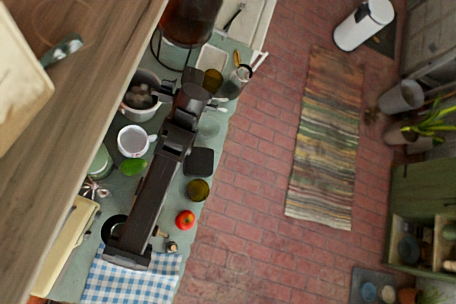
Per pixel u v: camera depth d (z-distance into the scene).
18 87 0.244
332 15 2.594
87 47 0.331
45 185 0.287
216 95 1.057
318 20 2.522
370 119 2.417
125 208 0.868
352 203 2.217
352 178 2.256
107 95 0.327
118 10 0.354
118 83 0.334
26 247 0.271
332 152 2.249
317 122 2.264
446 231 1.854
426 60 2.450
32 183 0.283
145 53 0.998
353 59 2.562
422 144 2.396
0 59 0.206
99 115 0.319
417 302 2.049
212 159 0.942
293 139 2.161
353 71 2.519
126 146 0.897
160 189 0.510
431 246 2.207
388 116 2.555
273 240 1.927
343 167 2.252
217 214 1.836
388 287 2.121
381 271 2.167
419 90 2.402
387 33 2.791
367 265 2.136
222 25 1.157
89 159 0.307
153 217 0.501
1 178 0.276
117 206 0.862
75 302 0.774
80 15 0.336
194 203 0.942
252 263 1.842
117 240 0.526
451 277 1.685
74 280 0.784
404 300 2.104
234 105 1.073
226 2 1.189
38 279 0.649
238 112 2.050
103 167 0.750
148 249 0.540
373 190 2.312
